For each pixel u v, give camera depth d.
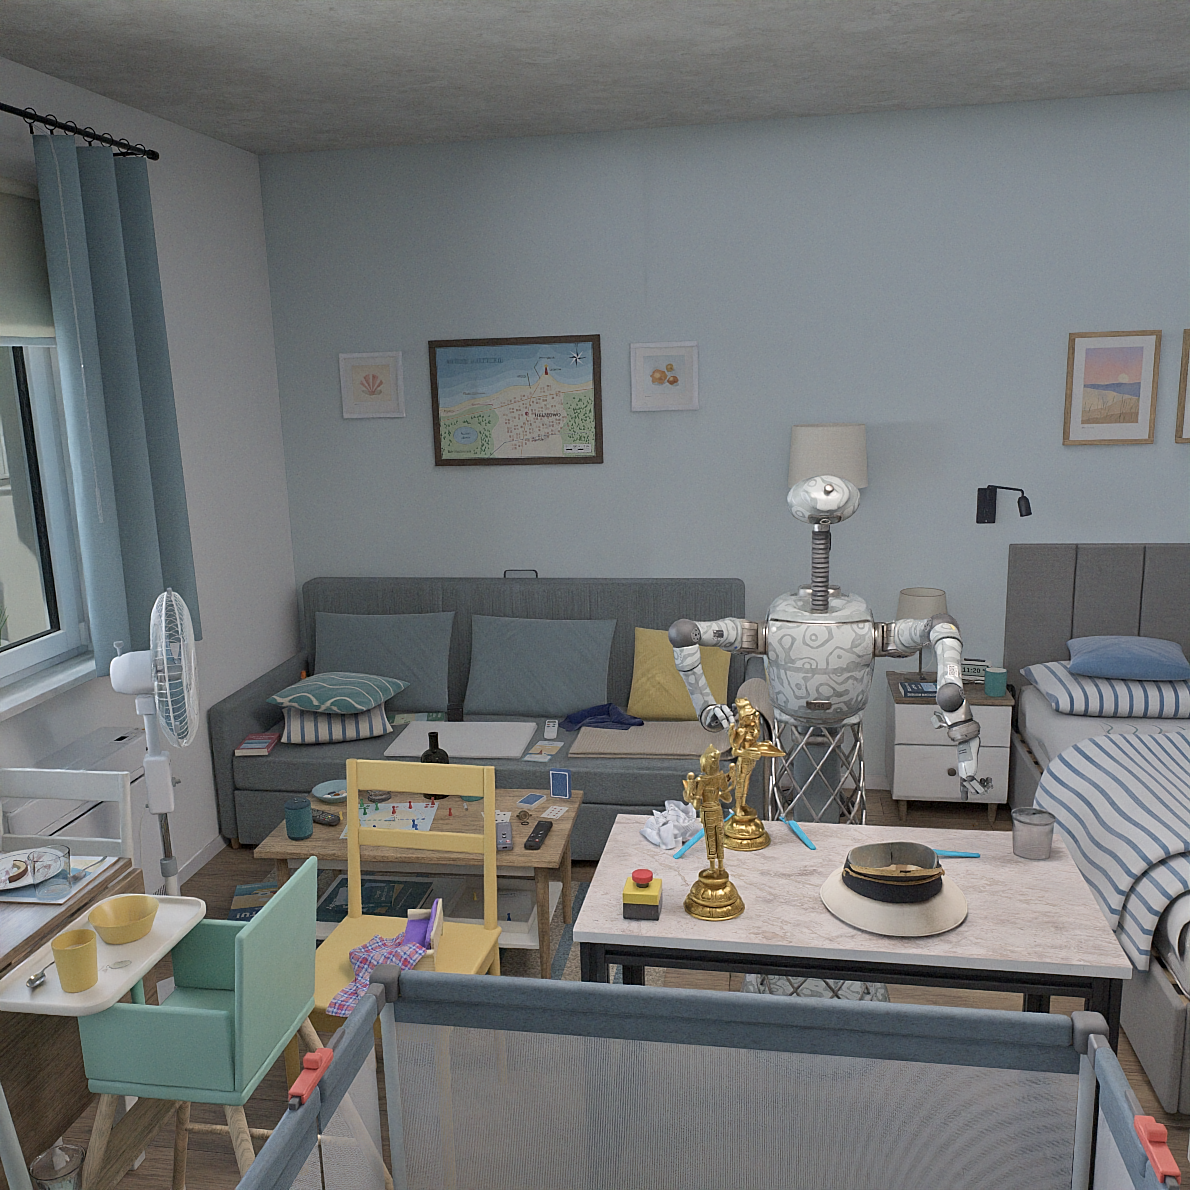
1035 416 4.284
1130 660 3.927
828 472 4.109
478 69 3.379
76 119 3.417
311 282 4.672
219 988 2.245
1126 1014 2.875
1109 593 4.323
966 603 4.479
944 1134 1.850
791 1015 1.836
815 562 2.669
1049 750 3.866
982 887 2.186
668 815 2.505
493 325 4.576
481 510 4.752
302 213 4.617
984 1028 1.782
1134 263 4.112
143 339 3.397
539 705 4.429
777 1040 1.864
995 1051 1.800
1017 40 3.258
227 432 4.358
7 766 3.128
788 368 4.407
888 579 4.513
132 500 3.328
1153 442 4.210
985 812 4.426
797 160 4.240
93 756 3.273
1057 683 4.053
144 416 3.442
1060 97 4.021
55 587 3.407
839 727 2.934
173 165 3.961
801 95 3.855
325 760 4.105
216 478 4.275
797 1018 1.836
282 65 3.265
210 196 4.219
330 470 4.834
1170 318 4.130
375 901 3.440
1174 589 4.278
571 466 4.643
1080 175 4.082
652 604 4.508
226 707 4.177
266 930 1.948
